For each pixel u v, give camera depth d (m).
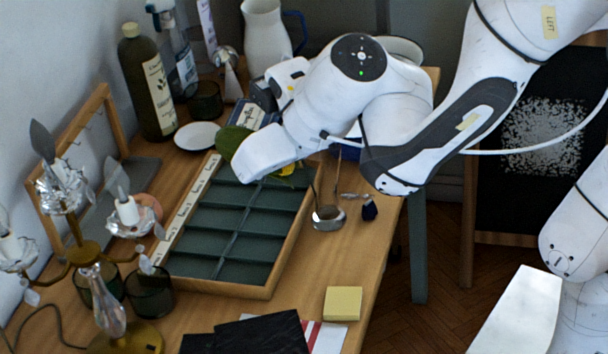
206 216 1.746
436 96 2.668
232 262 1.650
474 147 2.389
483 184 2.456
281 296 1.598
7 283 1.584
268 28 1.975
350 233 1.710
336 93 1.088
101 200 1.808
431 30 2.510
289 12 2.004
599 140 2.317
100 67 1.814
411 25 2.510
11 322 1.581
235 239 1.695
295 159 1.296
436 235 2.840
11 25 1.512
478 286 2.671
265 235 1.688
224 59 2.054
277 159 1.216
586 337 1.307
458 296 2.646
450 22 2.480
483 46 0.980
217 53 2.054
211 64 2.123
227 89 2.033
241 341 1.515
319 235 1.710
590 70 2.214
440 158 1.103
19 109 1.561
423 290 2.582
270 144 1.216
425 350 2.503
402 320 2.587
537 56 0.983
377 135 1.120
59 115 1.687
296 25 2.578
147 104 1.868
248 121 1.900
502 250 2.778
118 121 1.820
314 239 1.702
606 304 1.250
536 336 1.497
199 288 1.602
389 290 2.675
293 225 1.683
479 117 1.034
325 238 1.703
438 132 1.055
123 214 1.253
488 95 1.002
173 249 1.684
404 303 2.635
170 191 1.824
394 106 1.123
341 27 2.556
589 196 1.102
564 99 2.270
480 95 1.002
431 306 2.621
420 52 2.010
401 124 1.117
